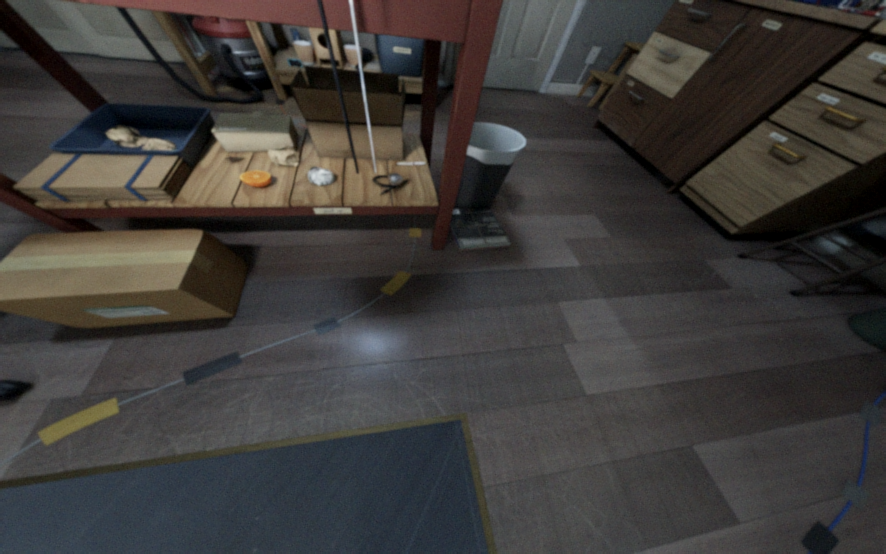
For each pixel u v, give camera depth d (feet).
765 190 3.585
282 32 5.715
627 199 4.658
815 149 3.136
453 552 1.761
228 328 2.507
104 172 2.116
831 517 2.111
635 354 2.809
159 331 2.422
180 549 1.639
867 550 2.007
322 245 3.256
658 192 4.921
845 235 4.194
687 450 2.294
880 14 2.725
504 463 2.093
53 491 1.732
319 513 1.806
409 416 2.222
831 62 3.004
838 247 4.250
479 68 1.546
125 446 1.908
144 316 2.296
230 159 2.589
